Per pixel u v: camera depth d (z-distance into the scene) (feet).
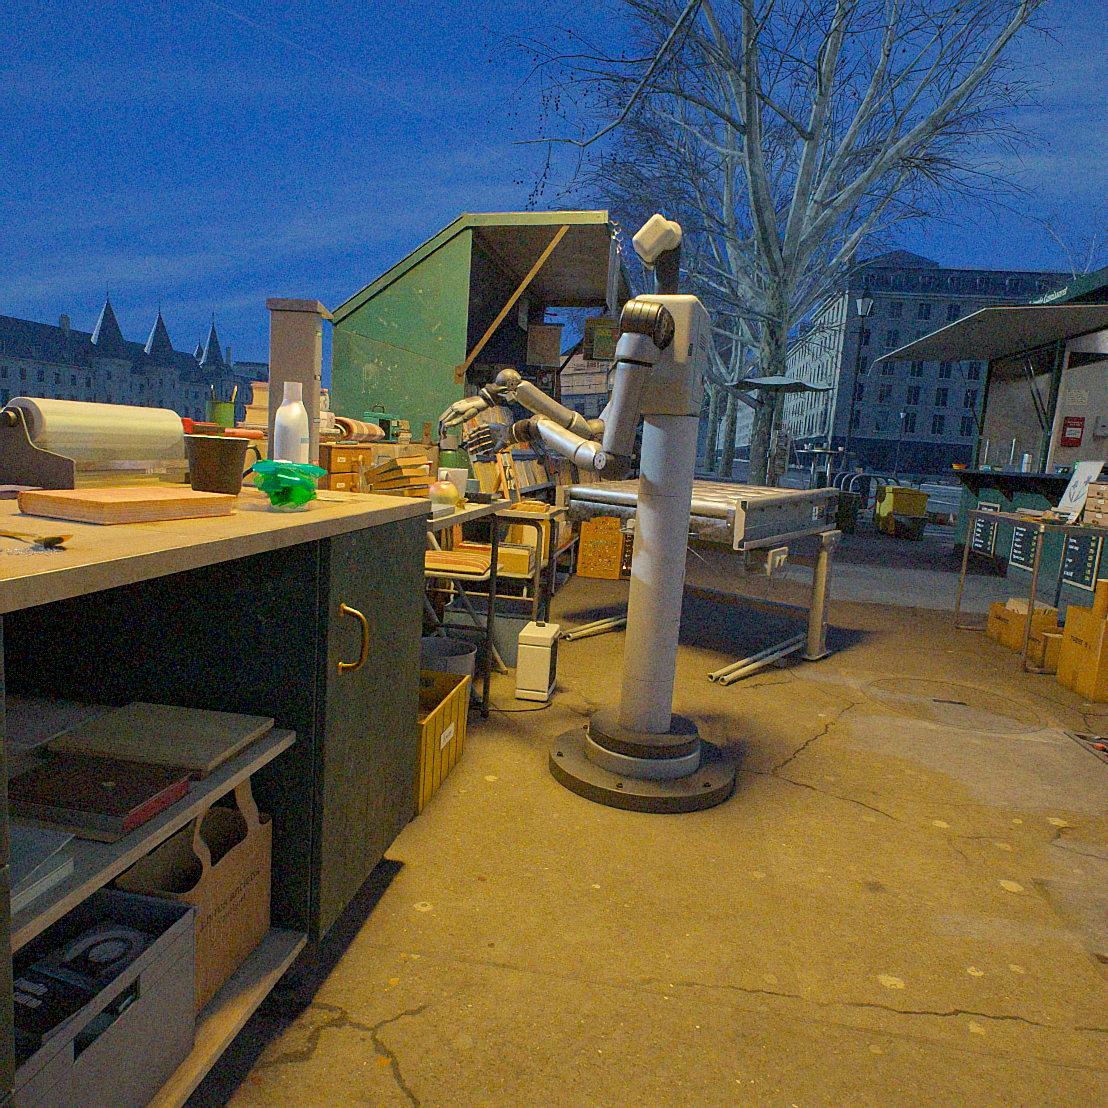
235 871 3.746
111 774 3.192
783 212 57.656
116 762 3.305
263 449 7.133
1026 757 8.623
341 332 12.291
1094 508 12.456
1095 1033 4.373
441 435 7.371
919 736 9.059
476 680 9.983
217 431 6.721
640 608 7.120
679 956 4.789
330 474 6.785
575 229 12.311
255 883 3.932
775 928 5.145
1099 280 18.999
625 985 4.493
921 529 34.064
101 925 3.244
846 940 5.069
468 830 6.146
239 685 4.039
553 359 17.928
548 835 6.157
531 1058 3.913
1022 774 8.121
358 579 4.238
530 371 18.127
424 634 12.105
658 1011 4.305
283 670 3.988
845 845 6.336
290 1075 3.707
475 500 7.653
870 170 49.536
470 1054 3.911
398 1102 3.600
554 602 15.269
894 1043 4.190
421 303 12.050
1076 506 13.677
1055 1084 3.983
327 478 6.800
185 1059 3.279
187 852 3.913
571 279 15.914
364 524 4.226
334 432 8.960
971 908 5.546
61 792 3.012
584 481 18.711
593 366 24.822
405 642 5.107
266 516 3.663
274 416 5.459
